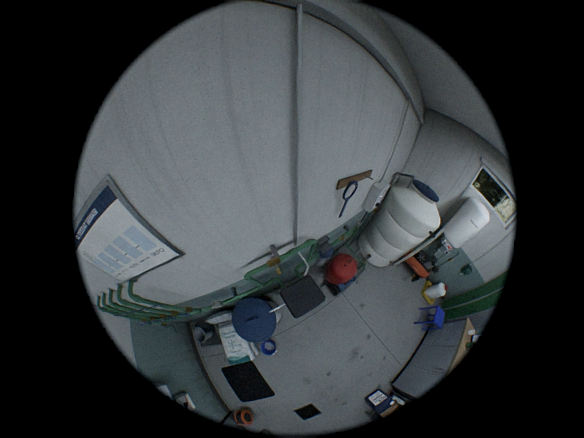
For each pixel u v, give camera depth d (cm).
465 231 45.1
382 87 25.1
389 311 111.2
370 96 27.5
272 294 149.3
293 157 33.5
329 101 24.7
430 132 70.0
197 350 63.3
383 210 135.8
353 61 14.9
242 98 15.8
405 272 151.4
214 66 7.8
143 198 13.9
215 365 54.8
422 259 116.8
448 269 82.0
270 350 87.1
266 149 27.5
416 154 105.7
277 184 37.4
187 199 22.9
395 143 65.6
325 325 115.0
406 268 156.4
